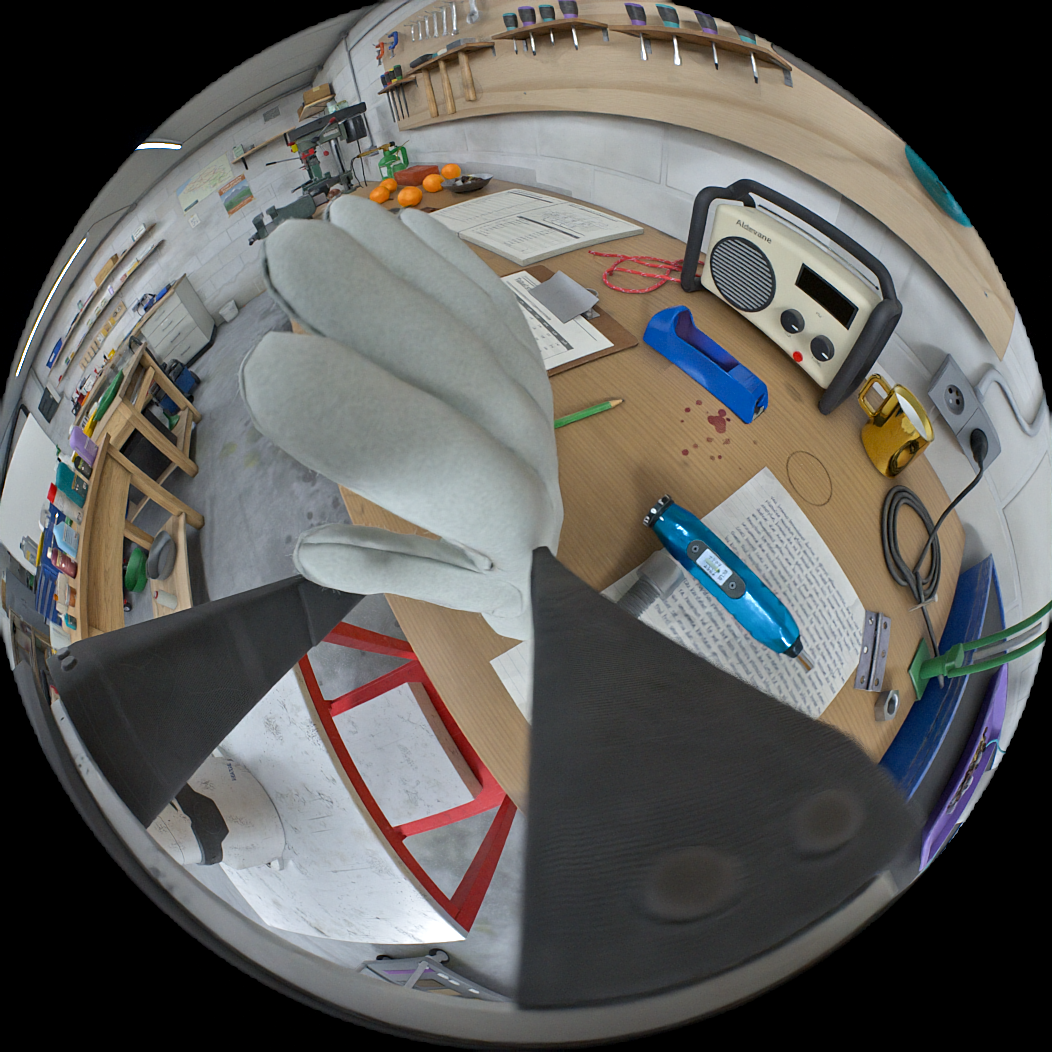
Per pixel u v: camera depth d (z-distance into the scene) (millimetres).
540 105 387
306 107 752
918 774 91
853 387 314
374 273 65
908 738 153
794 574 252
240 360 2037
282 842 217
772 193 213
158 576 1117
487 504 83
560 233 492
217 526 1413
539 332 383
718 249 323
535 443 115
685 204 430
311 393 52
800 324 278
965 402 147
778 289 285
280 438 54
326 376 54
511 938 606
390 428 65
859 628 220
